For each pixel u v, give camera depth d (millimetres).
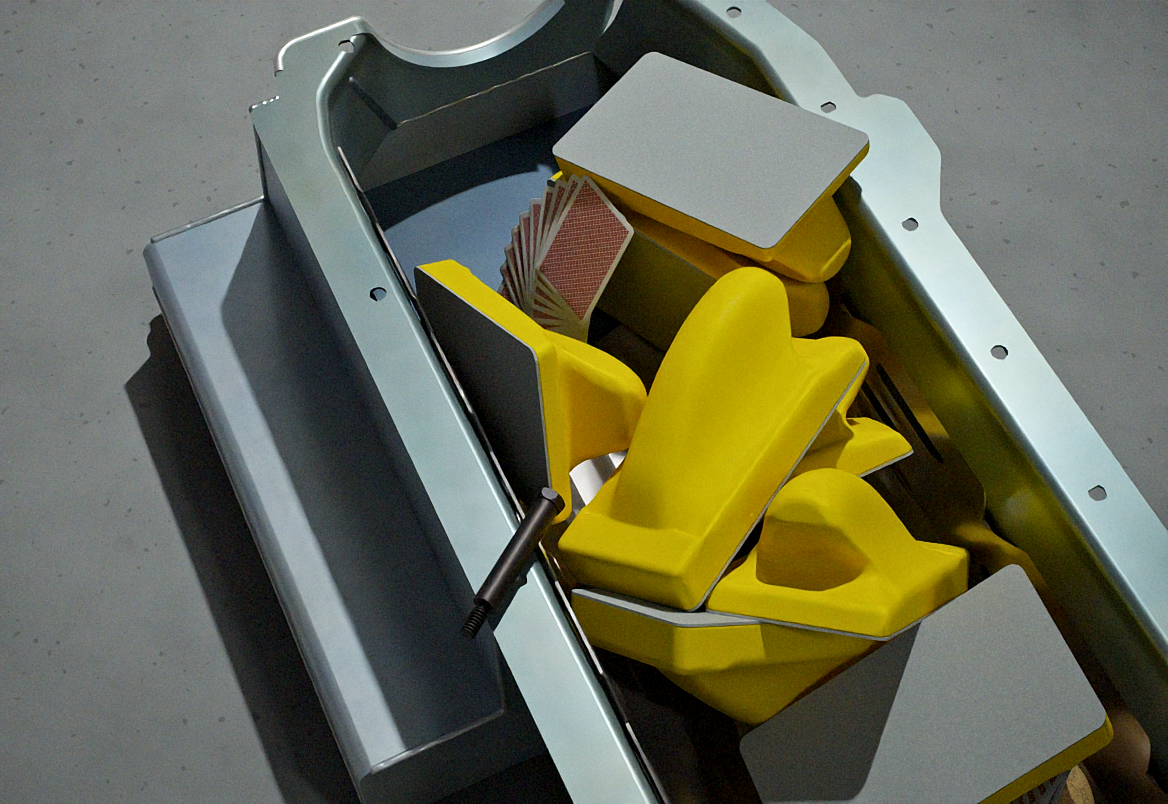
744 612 688
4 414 933
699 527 694
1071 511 713
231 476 860
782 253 790
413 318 769
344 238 791
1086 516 711
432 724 764
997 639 692
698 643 670
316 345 867
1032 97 1027
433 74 901
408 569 803
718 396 714
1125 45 1046
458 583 763
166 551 889
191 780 827
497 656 726
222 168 1015
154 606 874
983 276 772
